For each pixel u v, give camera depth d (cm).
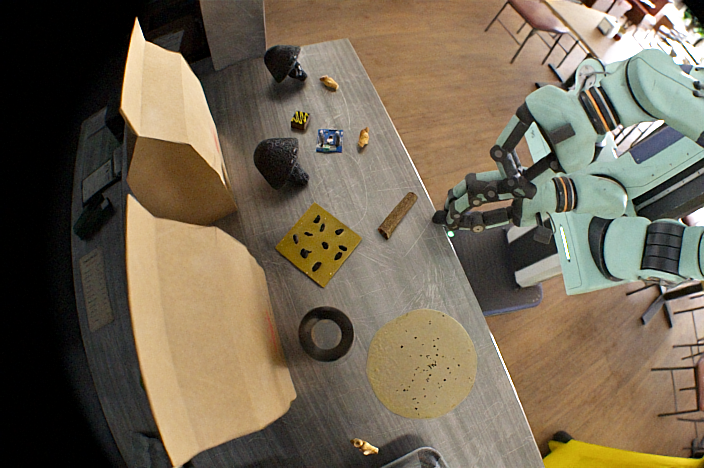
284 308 48.0
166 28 87.2
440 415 48.5
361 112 60.8
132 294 16.3
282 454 41.2
